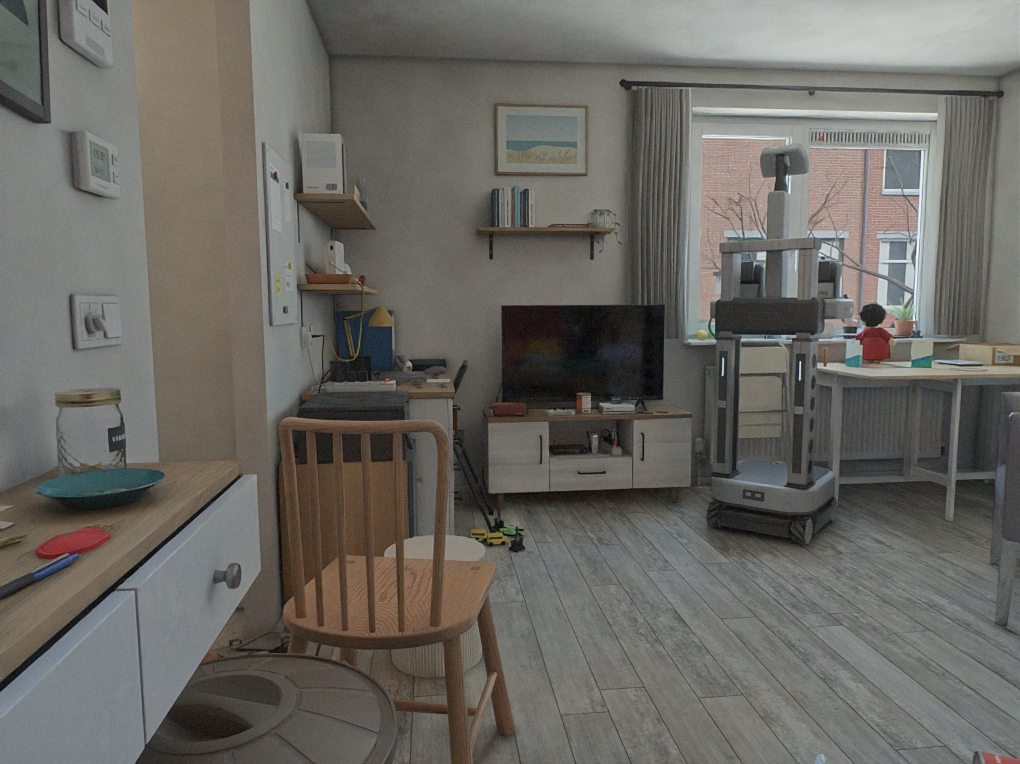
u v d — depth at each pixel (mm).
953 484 3525
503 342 3863
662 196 4018
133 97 1285
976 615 2480
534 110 3956
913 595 2653
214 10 2337
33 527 721
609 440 3975
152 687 648
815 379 3191
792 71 4106
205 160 2382
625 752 1732
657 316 3944
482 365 4085
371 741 938
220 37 2135
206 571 805
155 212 2382
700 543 3246
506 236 4023
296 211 2819
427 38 3587
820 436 4233
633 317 3929
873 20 3394
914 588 2718
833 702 1944
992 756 916
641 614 2507
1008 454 2339
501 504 3804
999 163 4264
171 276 2409
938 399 4295
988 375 3451
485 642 1729
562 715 1890
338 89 3841
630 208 4039
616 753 1729
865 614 2494
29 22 922
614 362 3944
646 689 2015
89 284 1107
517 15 3310
